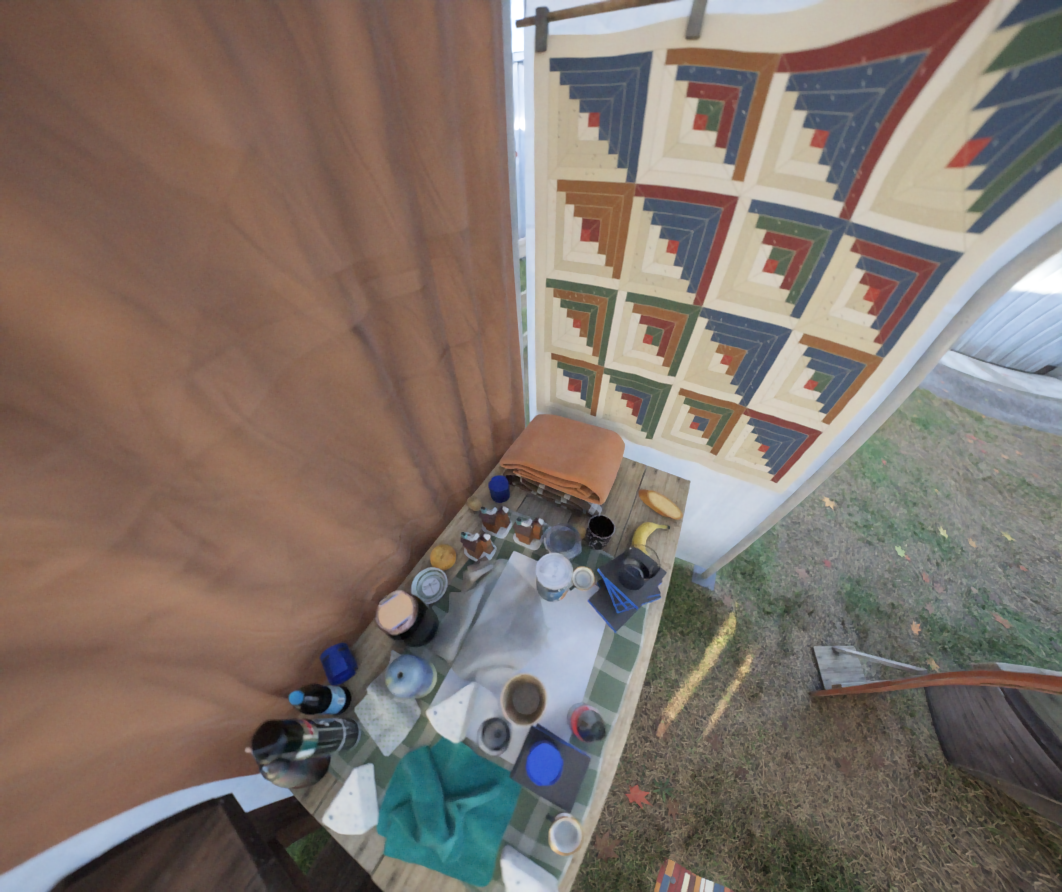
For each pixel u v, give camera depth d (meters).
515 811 0.451
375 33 0.271
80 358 0.193
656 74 0.403
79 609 0.233
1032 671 0.523
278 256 0.316
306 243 0.334
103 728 0.259
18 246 0.153
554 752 0.457
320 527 0.523
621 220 0.609
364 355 0.473
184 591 0.320
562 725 0.550
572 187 0.604
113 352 0.207
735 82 0.366
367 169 0.362
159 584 0.290
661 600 0.724
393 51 0.309
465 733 0.526
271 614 0.462
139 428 0.254
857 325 0.517
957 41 0.268
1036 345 3.249
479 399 0.854
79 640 0.238
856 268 0.458
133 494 0.258
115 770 0.294
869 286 0.465
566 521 0.884
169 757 0.345
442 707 0.519
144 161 0.187
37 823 0.257
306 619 0.541
